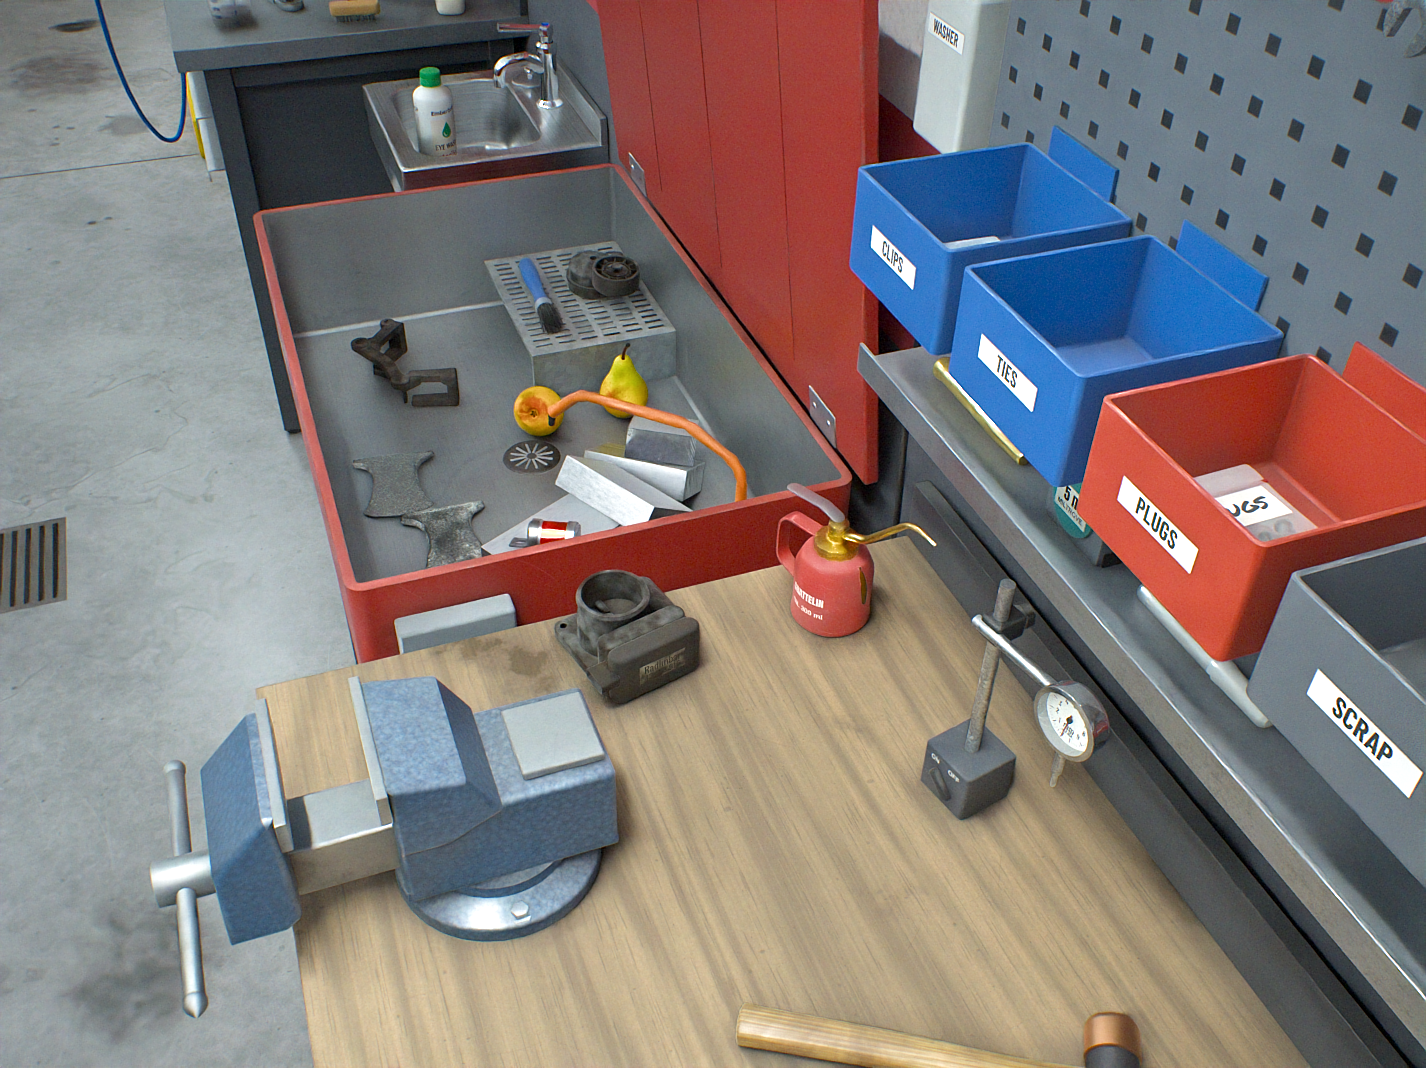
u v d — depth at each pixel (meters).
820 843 1.118
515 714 1.048
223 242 3.789
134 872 2.148
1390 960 0.704
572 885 1.061
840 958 1.034
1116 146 0.951
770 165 1.438
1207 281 0.884
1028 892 1.085
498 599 1.370
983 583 1.292
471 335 2.084
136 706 2.424
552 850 1.046
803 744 1.202
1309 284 0.805
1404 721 0.603
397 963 1.022
